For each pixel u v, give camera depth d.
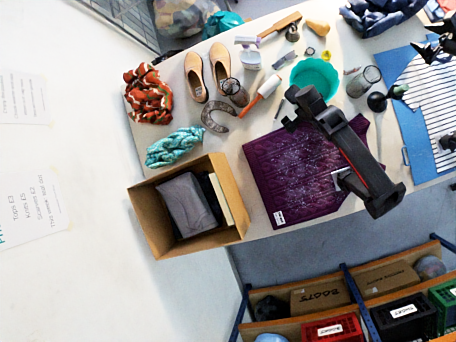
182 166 0.865
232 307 1.600
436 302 0.943
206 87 0.965
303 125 0.866
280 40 0.861
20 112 0.546
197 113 0.995
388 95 0.646
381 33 0.729
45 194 0.579
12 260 0.422
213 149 0.993
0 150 0.467
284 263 1.821
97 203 0.782
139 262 0.888
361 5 0.675
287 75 0.873
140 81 0.998
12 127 0.515
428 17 0.646
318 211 0.883
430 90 0.693
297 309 1.385
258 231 0.976
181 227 1.022
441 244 1.283
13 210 0.466
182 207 0.994
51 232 0.560
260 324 1.319
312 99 0.534
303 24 0.824
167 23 1.405
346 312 1.139
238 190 0.968
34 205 0.532
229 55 0.918
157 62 1.307
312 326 1.166
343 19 0.773
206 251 1.526
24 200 0.506
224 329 1.353
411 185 0.772
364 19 0.655
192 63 0.928
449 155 0.695
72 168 0.712
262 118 0.921
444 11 0.593
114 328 0.633
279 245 1.819
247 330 1.331
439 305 0.850
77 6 0.885
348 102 0.817
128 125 1.120
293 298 1.531
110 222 0.814
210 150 0.997
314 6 0.799
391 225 1.542
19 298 0.400
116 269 0.757
